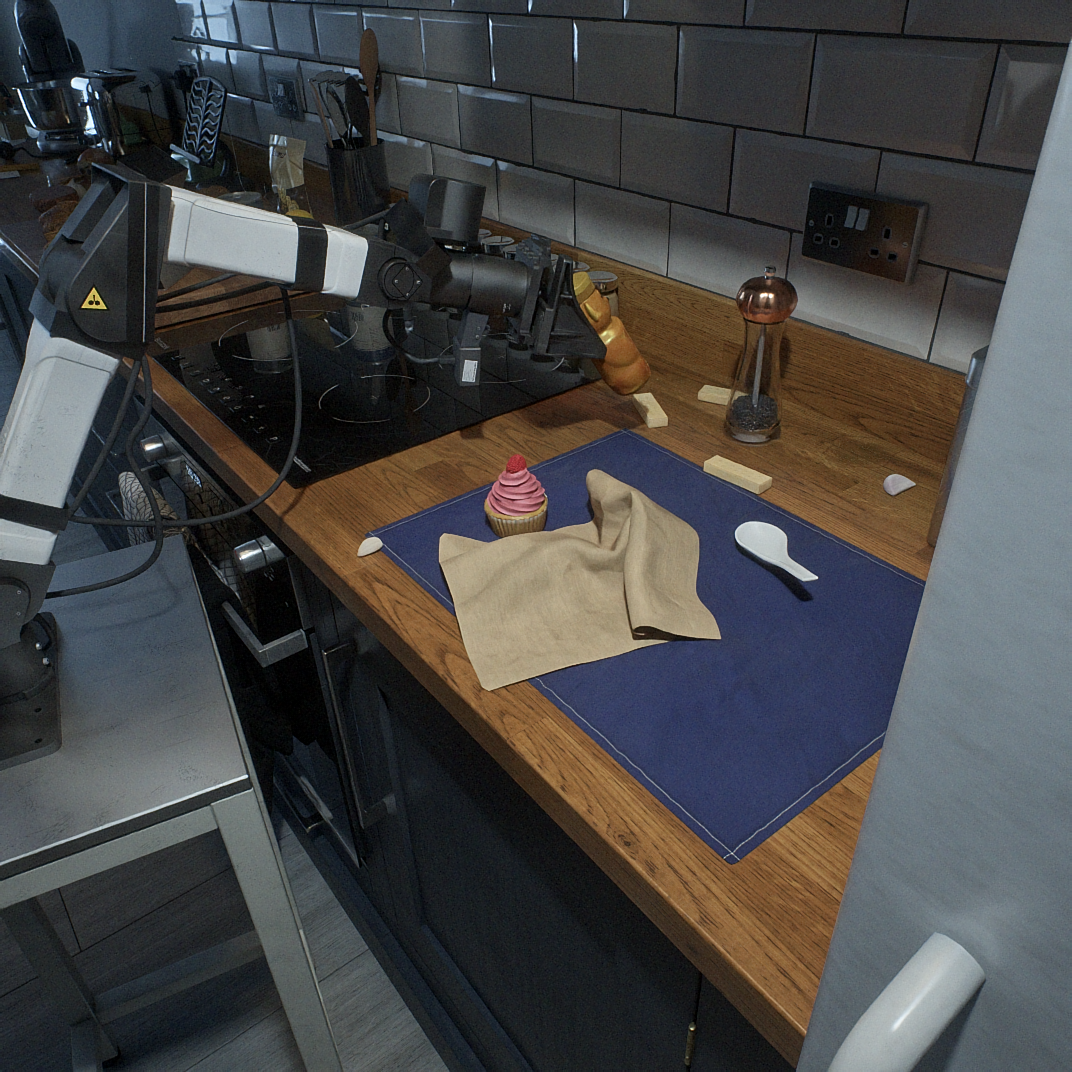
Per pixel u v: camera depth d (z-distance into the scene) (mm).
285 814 1705
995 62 812
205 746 740
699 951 547
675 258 1215
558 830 718
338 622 1006
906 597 796
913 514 909
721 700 697
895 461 1000
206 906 1584
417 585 836
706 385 1154
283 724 1316
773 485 966
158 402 1230
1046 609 213
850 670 720
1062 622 211
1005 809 244
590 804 619
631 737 668
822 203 993
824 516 912
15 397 705
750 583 821
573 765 648
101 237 651
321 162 1967
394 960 1381
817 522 903
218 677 810
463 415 1124
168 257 696
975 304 905
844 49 918
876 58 894
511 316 921
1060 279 183
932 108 868
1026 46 787
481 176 1505
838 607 788
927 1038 263
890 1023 264
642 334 1313
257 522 1102
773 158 1034
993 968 270
